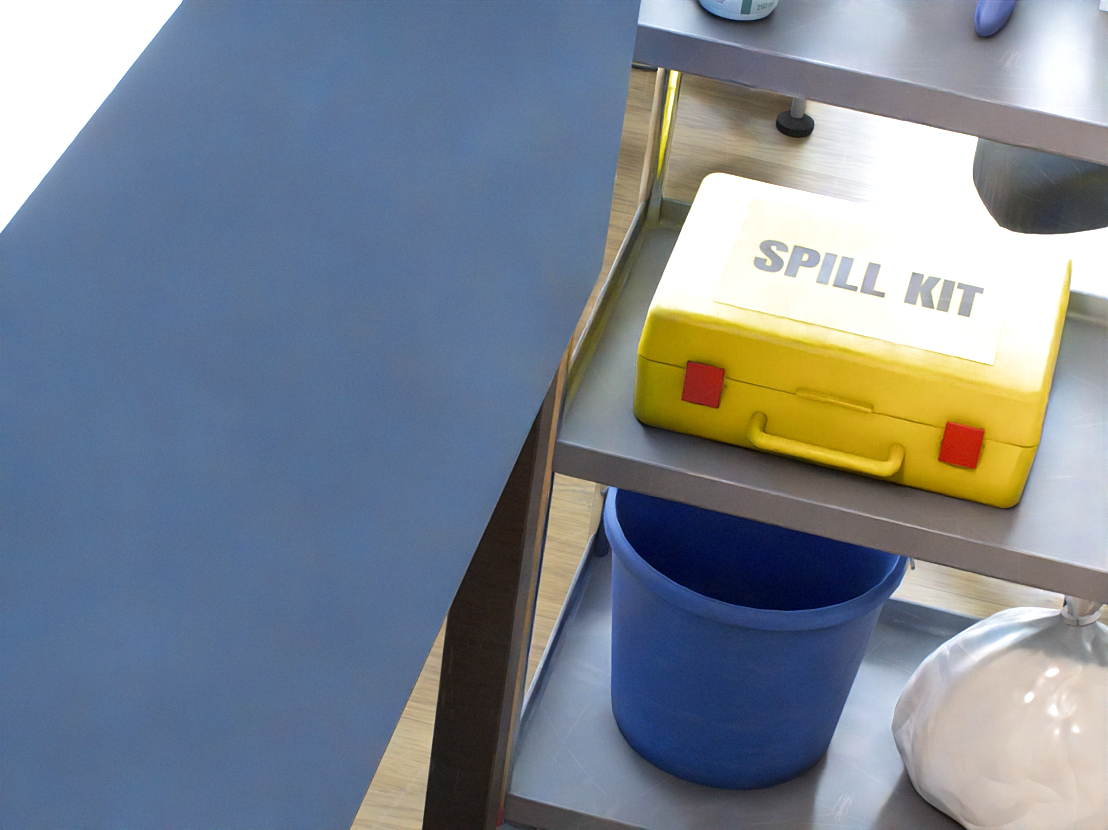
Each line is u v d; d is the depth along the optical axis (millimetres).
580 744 2670
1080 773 2546
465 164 1327
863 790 2664
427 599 1496
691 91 3882
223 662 1090
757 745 2606
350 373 1190
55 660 878
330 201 1087
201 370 964
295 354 1089
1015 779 2553
